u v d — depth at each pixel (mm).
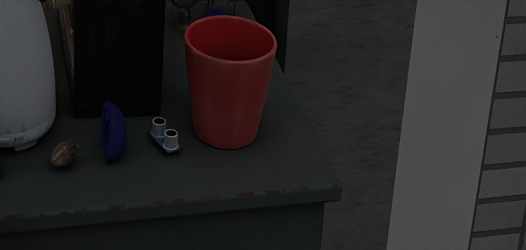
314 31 1688
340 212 1837
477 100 1827
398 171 1838
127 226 1305
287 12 1669
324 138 1770
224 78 1330
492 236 1953
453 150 1853
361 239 1872
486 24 1773
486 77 1814
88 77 1381
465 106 1825
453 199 1895
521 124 1873
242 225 1351
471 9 1754
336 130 1771
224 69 1324
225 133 1368
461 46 1776
